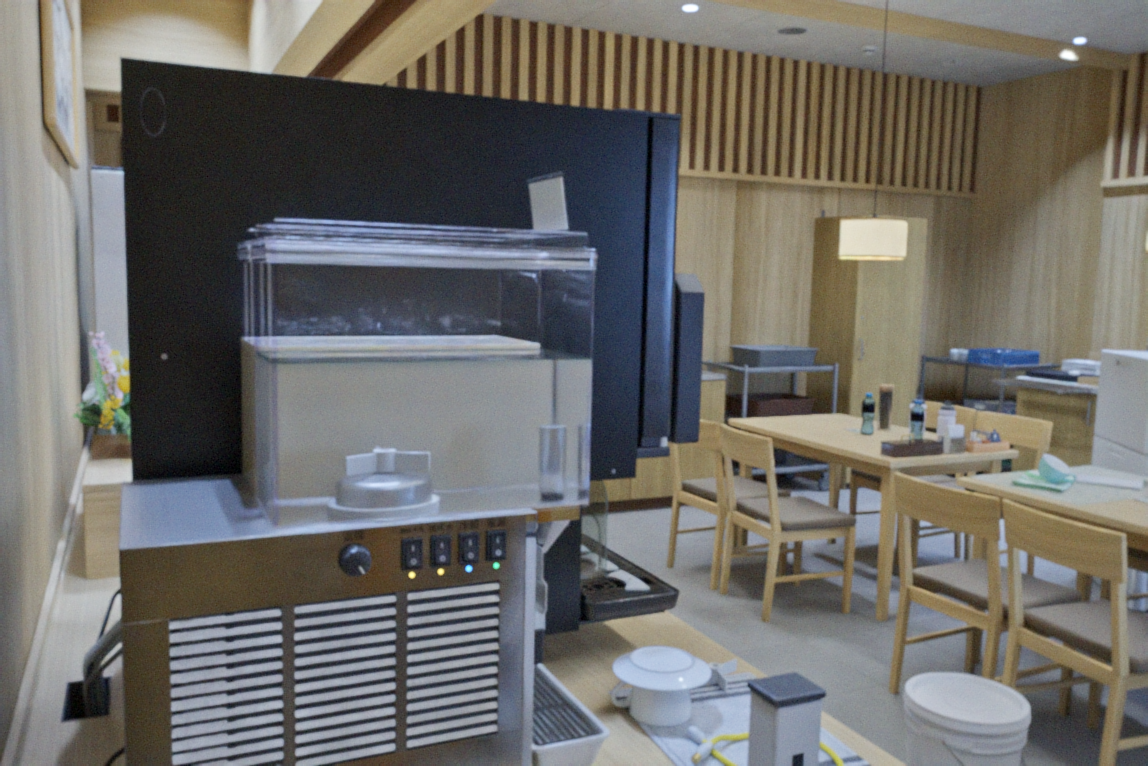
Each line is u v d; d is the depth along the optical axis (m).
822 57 6.583
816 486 6.828
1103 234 6.522
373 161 1.239
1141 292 6.286
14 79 1.469
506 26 5.738
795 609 4.247
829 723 1.325
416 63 5.536
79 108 3.438
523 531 1.007
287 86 1.184
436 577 0.972
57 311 2.181
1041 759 2.949
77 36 3.436
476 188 1.301
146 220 1.135
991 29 5.746
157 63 1.121
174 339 1.162
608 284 1.402
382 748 0.970
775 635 3.929
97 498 1.842
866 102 6.934
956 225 7.527
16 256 1.432
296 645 0.923
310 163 1.206
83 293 3.361
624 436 1.442
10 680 1.242
